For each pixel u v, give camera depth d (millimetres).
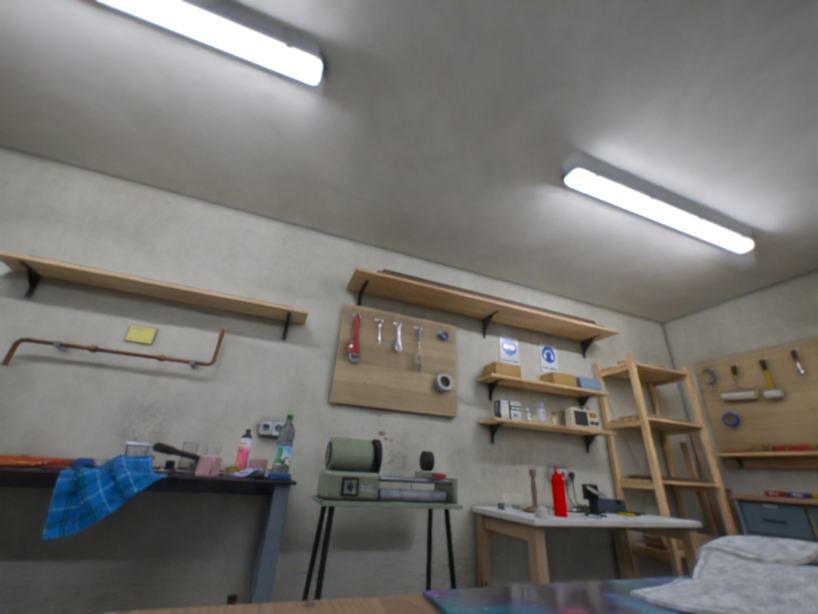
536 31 1358
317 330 2313
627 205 2064
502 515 1947
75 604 1477
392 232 2558
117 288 1942
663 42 1368
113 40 1472
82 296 1901
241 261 2300
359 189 2181
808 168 1860
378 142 1860
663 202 2107
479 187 2111
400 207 2310
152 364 1902
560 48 1407
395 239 2634
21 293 1808
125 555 1587
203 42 1460
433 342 2558
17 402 1647
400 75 1538
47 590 1463
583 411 2697
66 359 1774
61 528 1111
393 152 1913
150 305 2006
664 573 2586
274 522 1343
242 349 2098
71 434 1674
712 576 345
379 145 1877
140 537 1627
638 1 1257
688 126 1681
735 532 2498
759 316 2967
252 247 2364
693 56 1407
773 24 1296
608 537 2527
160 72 1584
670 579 373
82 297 1899
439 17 1334
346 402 2166
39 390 1691
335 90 1615
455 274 2933
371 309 2474
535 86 1549
